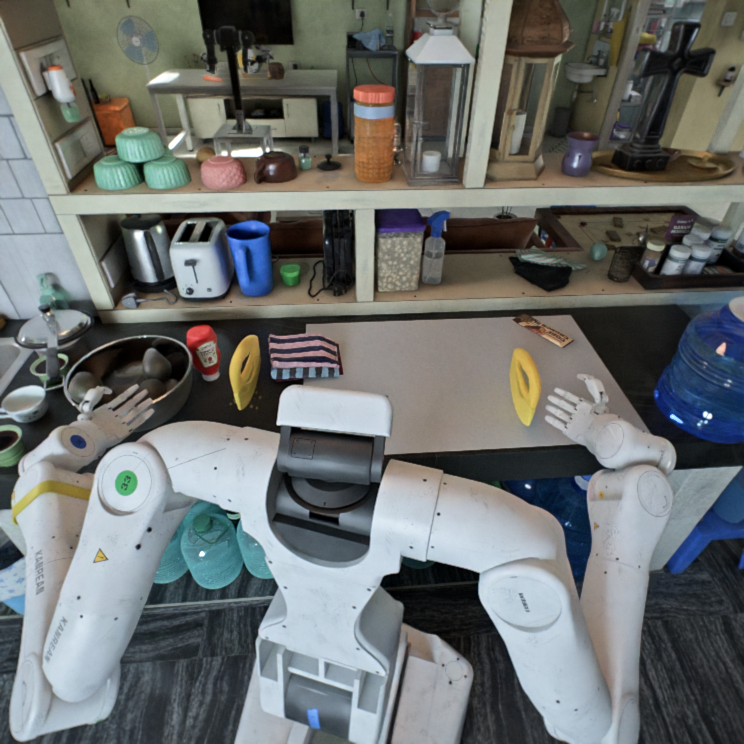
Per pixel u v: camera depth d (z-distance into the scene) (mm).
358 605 606
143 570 568
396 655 821
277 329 1505
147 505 561
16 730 542
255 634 1600
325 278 1647
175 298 1528
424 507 513
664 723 1431
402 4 5256
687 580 1762
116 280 1482
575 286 1632
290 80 4594
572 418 941
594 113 5550
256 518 566
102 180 1274
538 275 1654
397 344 1454
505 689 1491
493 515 508
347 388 1304
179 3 5096
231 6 5093
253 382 1273
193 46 5346
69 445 796
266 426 1197
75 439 814
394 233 1485
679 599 1709
